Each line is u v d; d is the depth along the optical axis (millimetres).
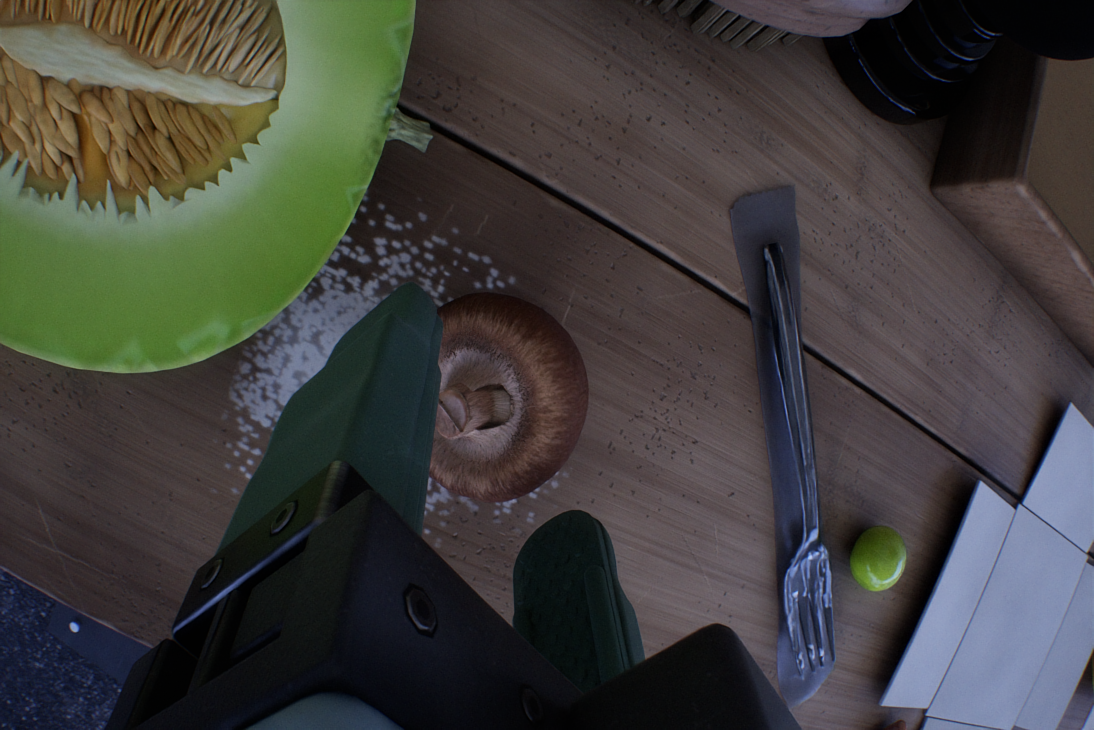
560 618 140
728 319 226
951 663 292
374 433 80
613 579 145
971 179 219
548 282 207
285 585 56
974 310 260
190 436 185
